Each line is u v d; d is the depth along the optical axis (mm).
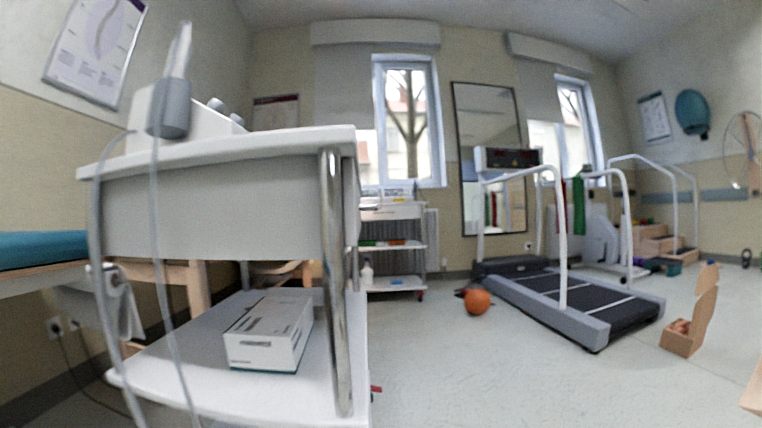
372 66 2692
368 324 1696
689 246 1810
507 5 2210
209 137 325
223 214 301
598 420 510
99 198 294
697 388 328
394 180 2866
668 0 999
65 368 493
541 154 2290
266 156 297
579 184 1756
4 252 135
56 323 519
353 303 752
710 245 1444
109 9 653
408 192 2305
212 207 301
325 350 466
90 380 611
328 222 273
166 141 323
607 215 2790
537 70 2747
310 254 304
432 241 2591
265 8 2267
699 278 531
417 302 2101
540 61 2751
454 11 2465
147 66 1115
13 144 332
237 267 2506
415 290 2454
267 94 2677
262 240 303
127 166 258
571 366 880
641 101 2431
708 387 282
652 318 941
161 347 397
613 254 2038
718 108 1084
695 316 511
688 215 1840
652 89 2156
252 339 371
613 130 2799
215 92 2025
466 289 2184
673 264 1460
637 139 2679
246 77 2658
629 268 1234
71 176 689
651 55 1961
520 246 2750
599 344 884
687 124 1473
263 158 303
